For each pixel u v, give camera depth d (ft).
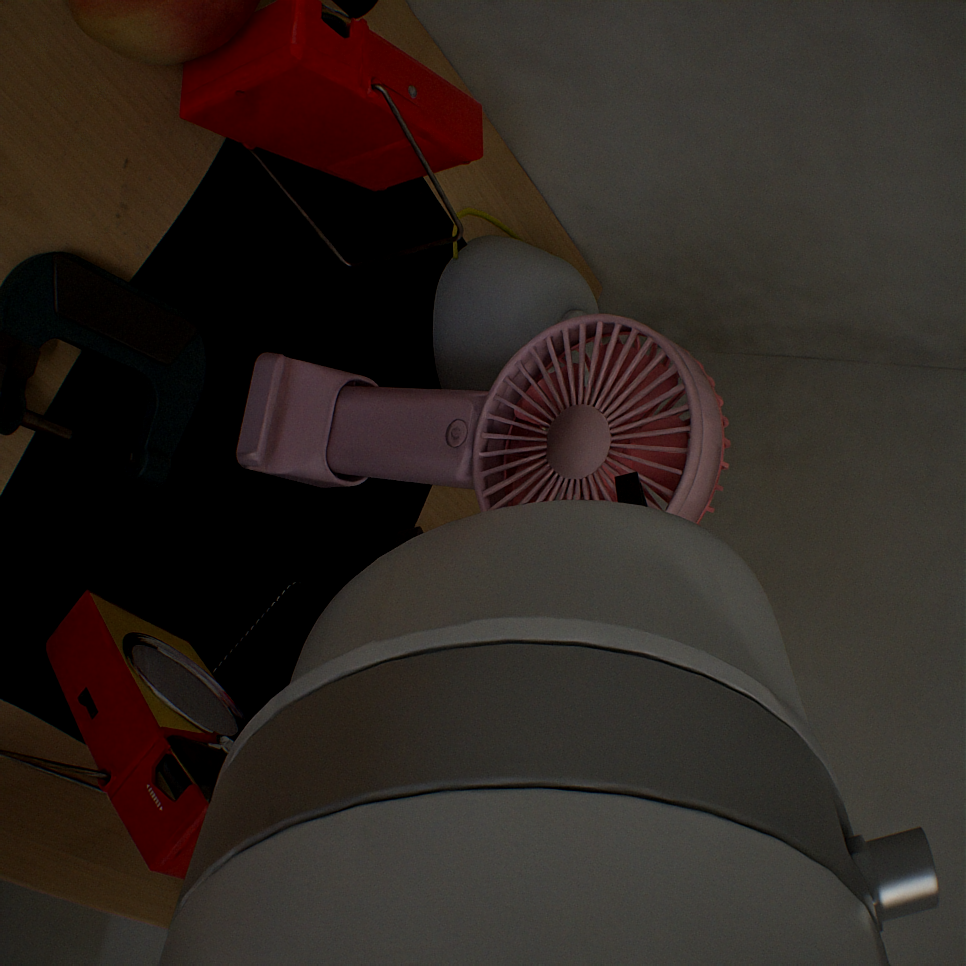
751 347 2.331
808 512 2.098
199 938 0.271
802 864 0.279
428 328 1.839
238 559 1.577
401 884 0.249
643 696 0.314
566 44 1.686
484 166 1.939
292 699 0.351
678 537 0.474
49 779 1.334
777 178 1.792
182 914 0.298
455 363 1.845
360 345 1.733
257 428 1.522
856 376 2.193
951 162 1.569
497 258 1.866
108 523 1.379
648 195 1.984
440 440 1.437
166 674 1.289
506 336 1.809
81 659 1.246
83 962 2.427
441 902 0.241
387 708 0.315
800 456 2.169
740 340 2.324
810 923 0.257
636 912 0.237
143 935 2.380
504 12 1.666
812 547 2.056
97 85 1.263
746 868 0.263
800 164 1.734
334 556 1.745
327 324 1.667
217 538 1.539
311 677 0.354
